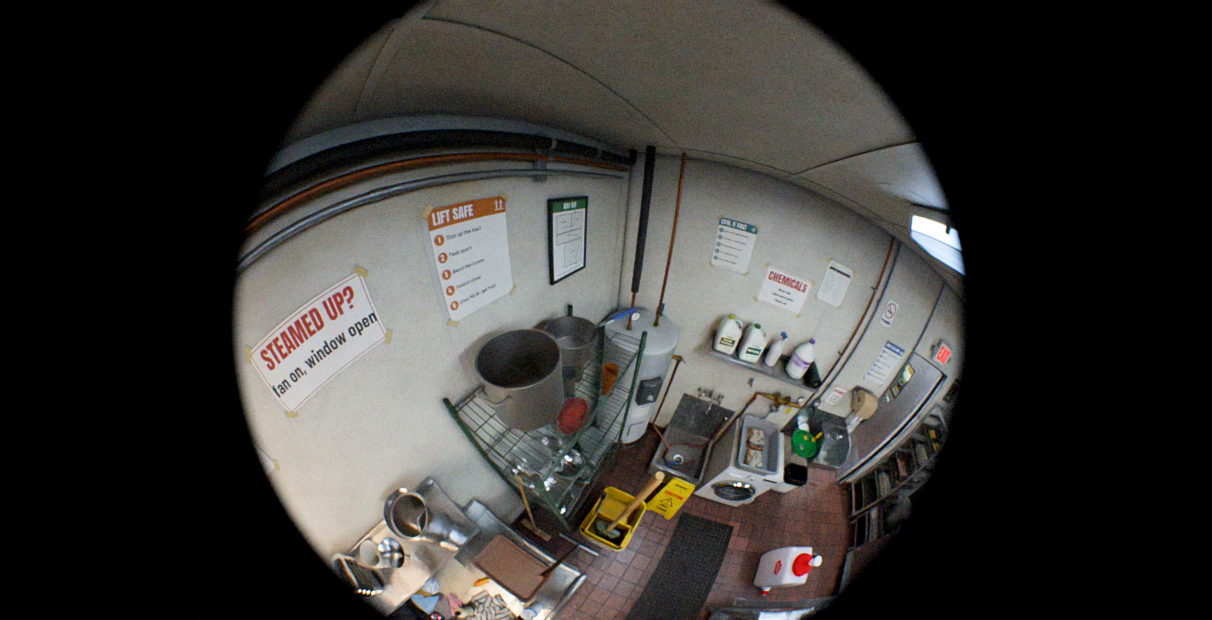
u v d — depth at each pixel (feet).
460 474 2.673
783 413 5.127
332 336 0.983
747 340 4.311
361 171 0.740
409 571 0.909
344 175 0.640
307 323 0.754
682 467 6.785
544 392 1.997
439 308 1.951
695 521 5.110
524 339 2.543
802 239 3.298
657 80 0.898
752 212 3.653
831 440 4.279
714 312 5.099
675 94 1.064
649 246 5.177
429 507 1.478
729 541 4.291
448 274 1.924
